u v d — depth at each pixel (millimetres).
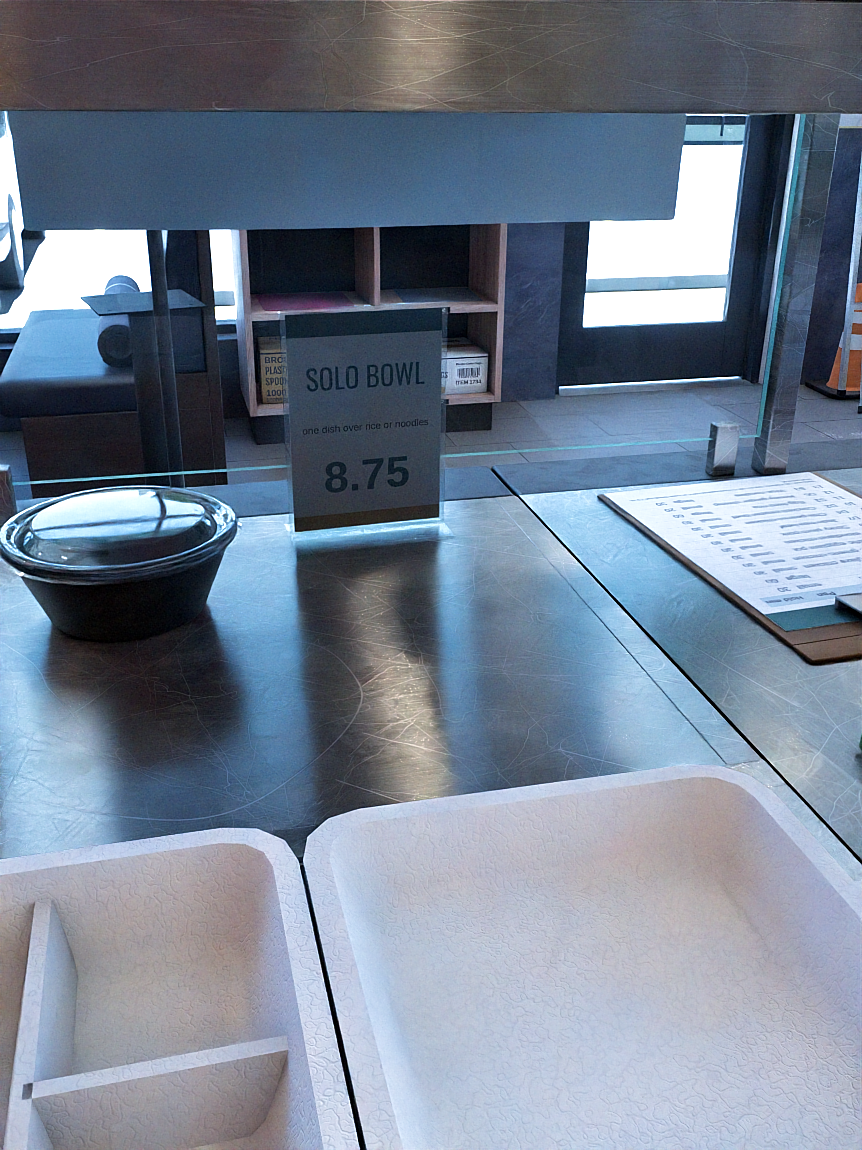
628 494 963
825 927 445
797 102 481
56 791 558
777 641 716
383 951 451
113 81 417
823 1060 407
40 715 625
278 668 678
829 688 660
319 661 686
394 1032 401
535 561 834
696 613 754
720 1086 395
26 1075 372
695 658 694
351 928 428
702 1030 419
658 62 460
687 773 522
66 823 534
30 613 745
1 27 402
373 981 414
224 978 453
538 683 663
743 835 502
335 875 453
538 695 650
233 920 466
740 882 492
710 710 636
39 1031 390
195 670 675
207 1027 429
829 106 485
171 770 576
